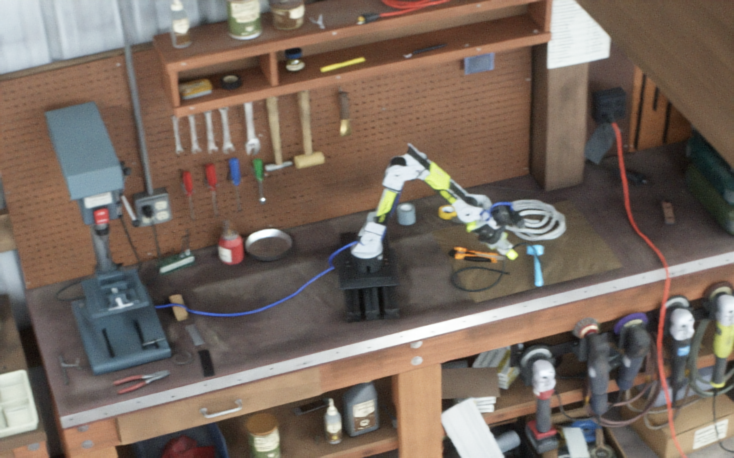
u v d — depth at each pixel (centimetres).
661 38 106.0
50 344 476.8
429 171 460.7
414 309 482.9
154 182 486.5
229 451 513.7
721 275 510.2
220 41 447.2
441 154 516.5
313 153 494.5
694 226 510.1
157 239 501.4
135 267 503.4
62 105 457.2
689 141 510.8
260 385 472.7
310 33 448.6
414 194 524.0
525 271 494.6
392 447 519.2
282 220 513.1
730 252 500.1
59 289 496.6
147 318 478.6
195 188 493.2
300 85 462.0
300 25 451.2
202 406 470.5
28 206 476.5
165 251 505.6
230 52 443.1
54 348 475.4
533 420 522.4
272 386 474.6
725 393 588.4
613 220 513.7
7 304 493.7
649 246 502.8
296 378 475.7
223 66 465.5
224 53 442.7
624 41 111.8
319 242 509.6
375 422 516.0
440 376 498.3
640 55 109.9
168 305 485.8
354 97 490.1
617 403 536.5
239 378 466.2
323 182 508.3
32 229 482.6
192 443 512.9
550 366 497.5
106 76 455.7
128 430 467.0
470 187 529.6
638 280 494.3
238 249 499.5
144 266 503.6
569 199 522.9
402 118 501.6
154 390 459.7
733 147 100.4
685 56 103.3
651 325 514.2
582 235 507.6
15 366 471.5
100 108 462.3
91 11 446.2
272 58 452.4
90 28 449.8
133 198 487.8
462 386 523.3
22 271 501.2
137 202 484.4
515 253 475.6
